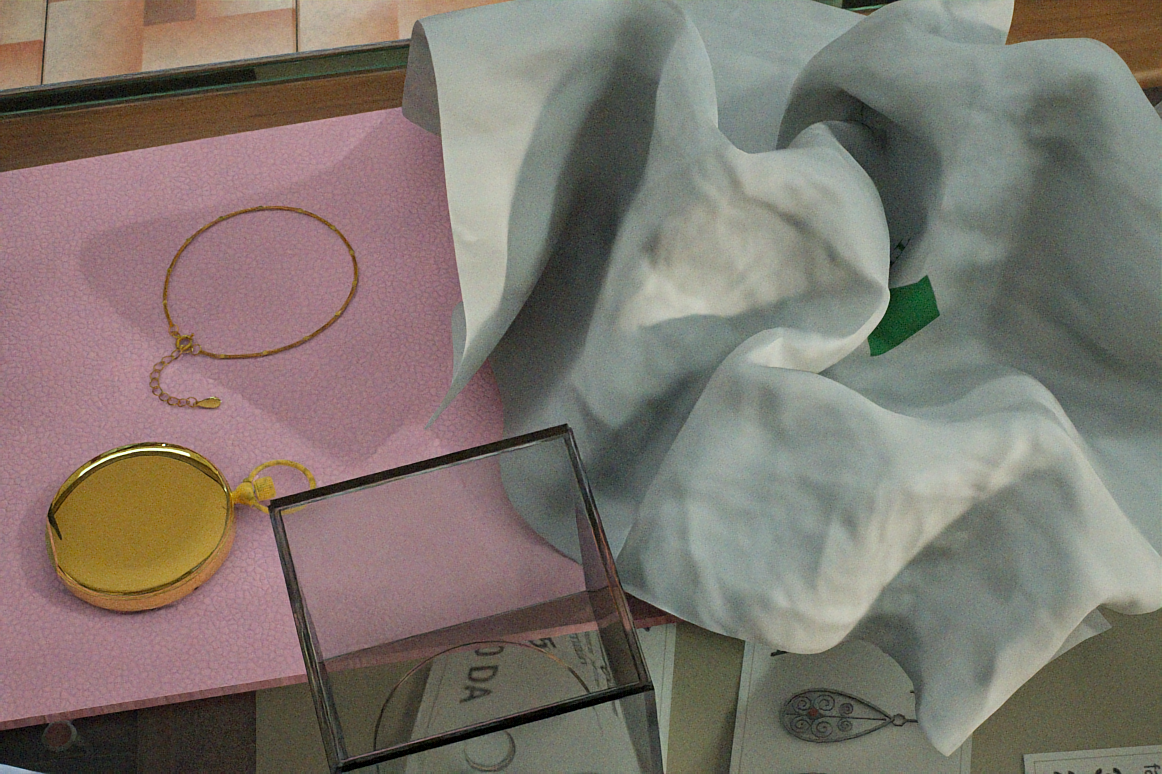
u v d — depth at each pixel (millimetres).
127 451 776
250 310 820
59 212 852
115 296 828
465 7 2155
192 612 754
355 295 820
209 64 892
